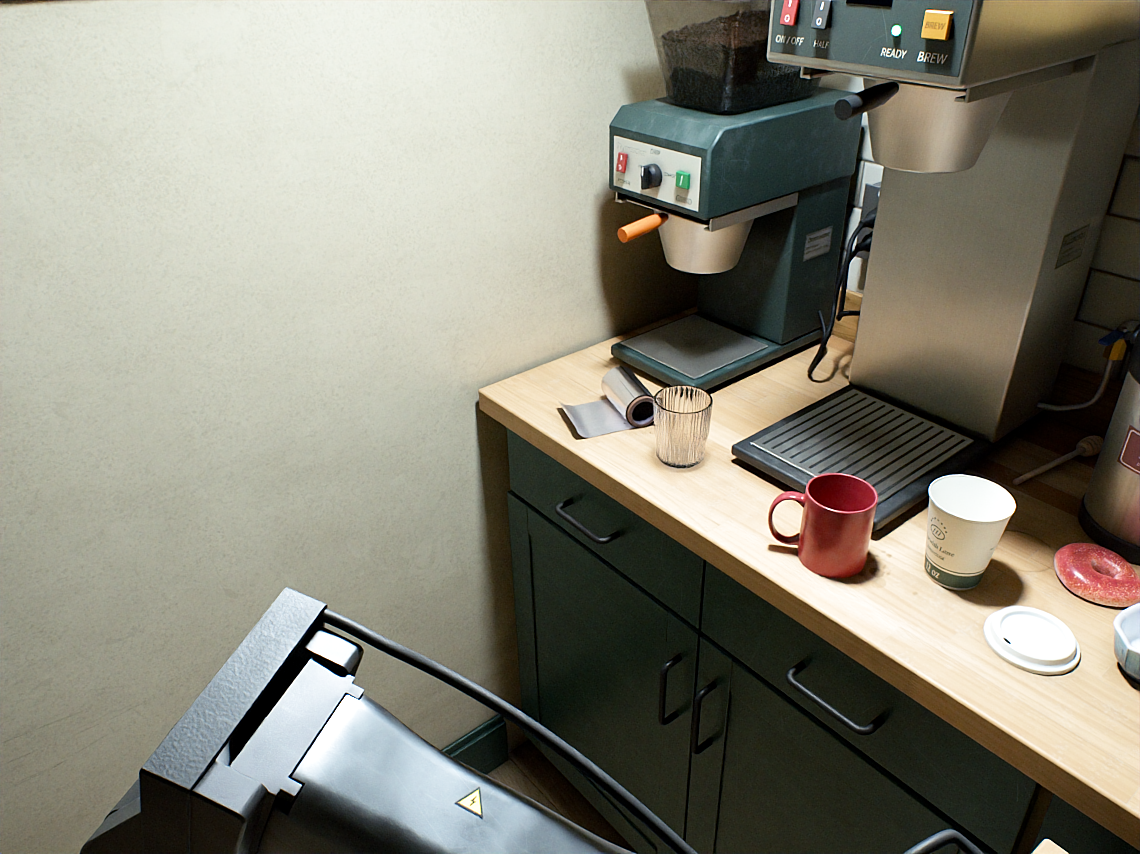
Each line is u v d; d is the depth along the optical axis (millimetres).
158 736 1356
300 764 334
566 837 356
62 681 1221
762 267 1487
